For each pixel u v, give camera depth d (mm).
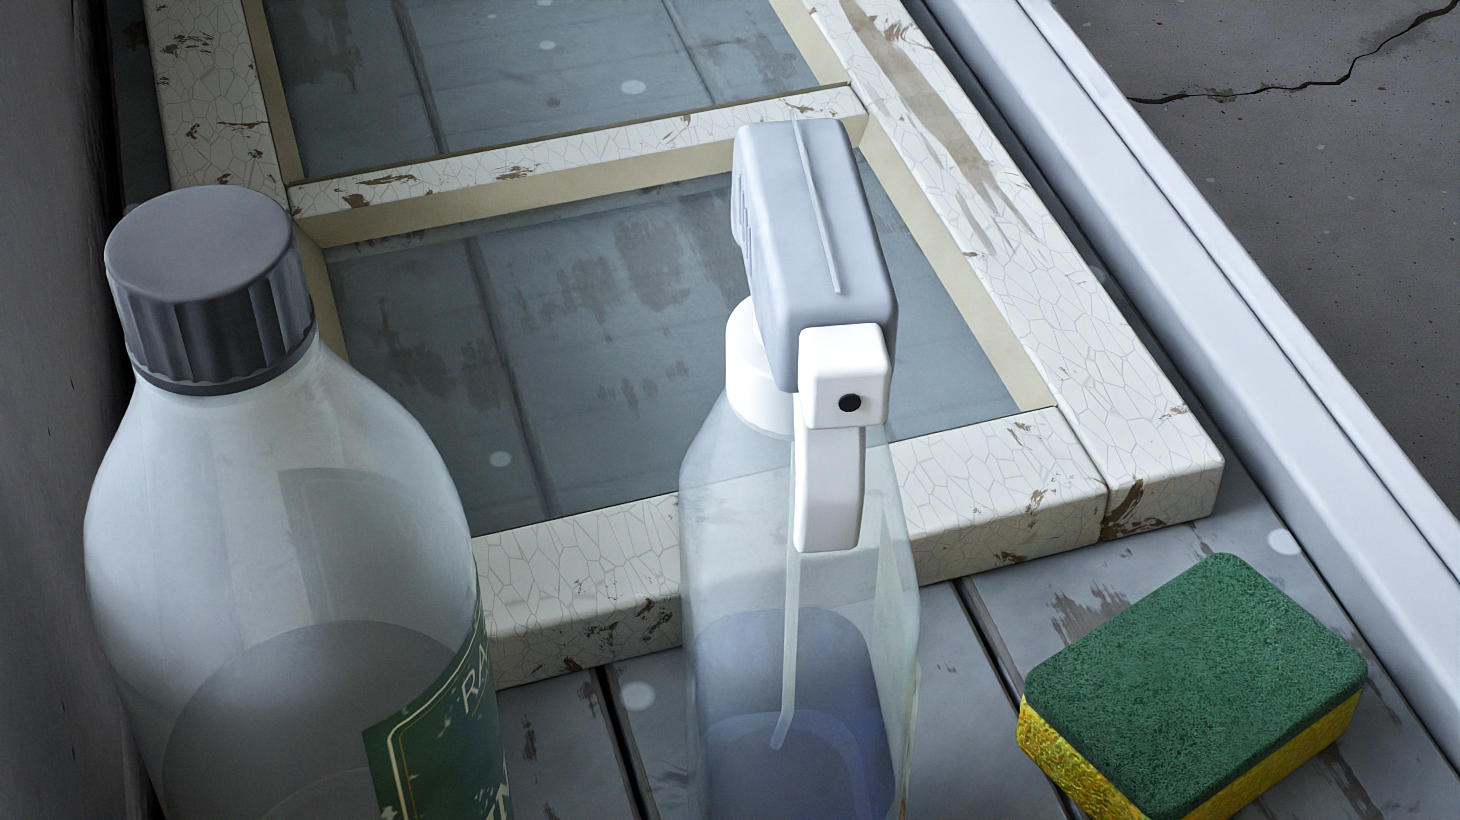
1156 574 648
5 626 412
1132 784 547
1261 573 648
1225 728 561
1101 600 639
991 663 620
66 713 465
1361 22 2307
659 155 779
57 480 521
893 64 825
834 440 373
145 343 350
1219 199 2047
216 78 818
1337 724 585
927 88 810
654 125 795
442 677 410
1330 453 650
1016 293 711
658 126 794
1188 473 645
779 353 356
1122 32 2292
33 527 472
